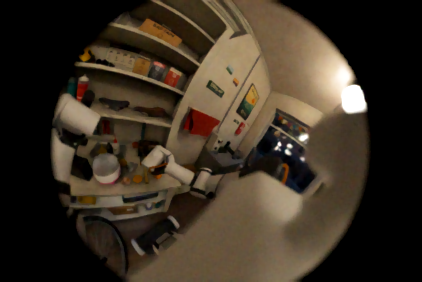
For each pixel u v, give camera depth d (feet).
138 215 1.896
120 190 0.958
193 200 4.237
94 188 0.550
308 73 1.558
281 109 4.931
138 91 1.489
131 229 1.408
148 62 0.856
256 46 2.127
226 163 4.140
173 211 3.120
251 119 6.162
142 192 1.271
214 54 1.303
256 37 1.650
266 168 0.584
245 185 0.319
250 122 6.355
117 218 1.247
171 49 0.873
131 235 1.224
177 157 3.967
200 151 4.776
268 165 0.602
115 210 1.229
